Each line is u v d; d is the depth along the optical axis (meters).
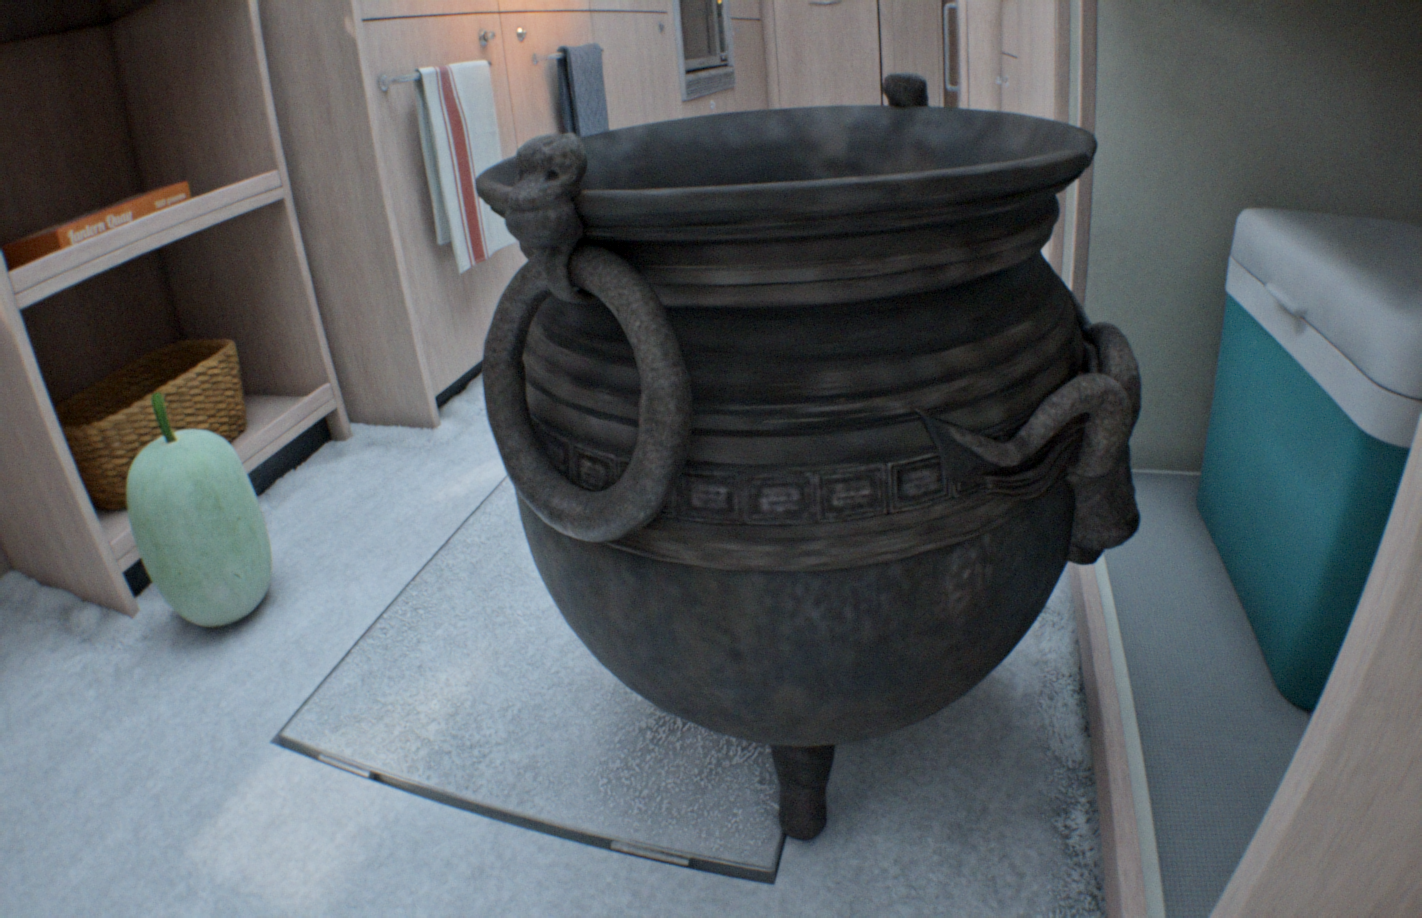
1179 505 0.844
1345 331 0.485
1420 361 0.409
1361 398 0.460
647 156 0.685
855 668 0.442
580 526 0.419
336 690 0.784
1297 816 0.227
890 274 0.386
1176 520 0.819
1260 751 0.530
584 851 0.605
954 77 4.046
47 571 0.947
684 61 2.538
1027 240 0.421
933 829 0.596
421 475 1.213
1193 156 0.748
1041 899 0.523
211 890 0.551
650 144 0.689
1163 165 0.762
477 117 1.344
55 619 0.898
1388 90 0.642
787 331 0.405
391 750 0.710
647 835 0.616
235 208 1.050
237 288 1.267
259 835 0.609
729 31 2.990
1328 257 0.536
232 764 0.685
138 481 0.770
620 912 0.553
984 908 0.525
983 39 1.864
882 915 0.533
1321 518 0.521
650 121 2.285
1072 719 0.674
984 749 0.663
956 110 0.640
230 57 1.059
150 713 0.745
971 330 0.420
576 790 0.664
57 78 1.007
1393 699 0.196
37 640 0.858
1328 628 0.518
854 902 0.546
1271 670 0.594
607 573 0.461
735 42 3.121
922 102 0.674
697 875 0.580
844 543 0.408
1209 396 0.856
